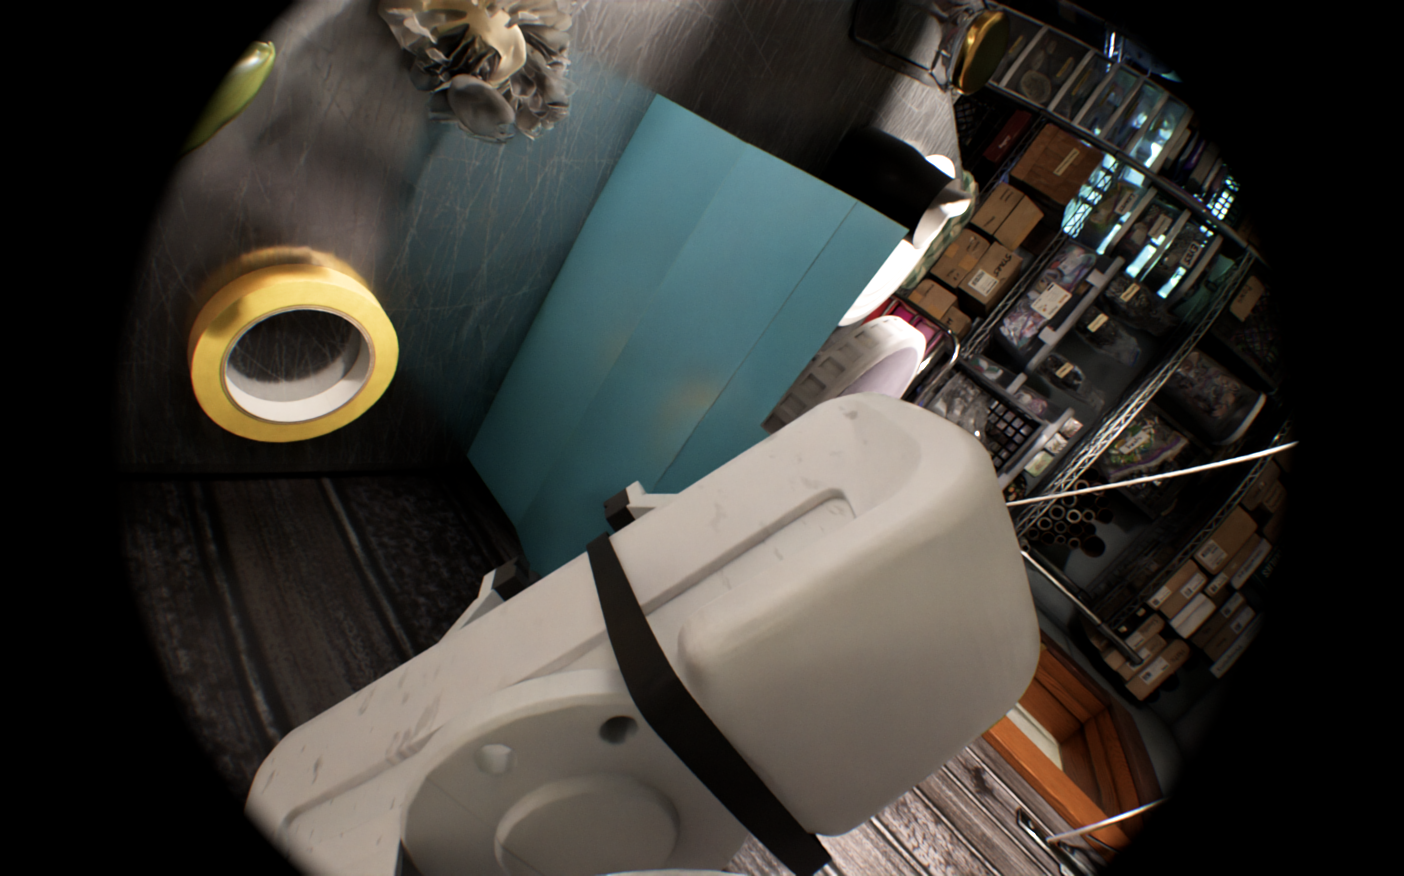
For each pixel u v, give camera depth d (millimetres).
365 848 77
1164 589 1366
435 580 357
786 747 75
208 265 213
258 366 264
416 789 72
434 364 351
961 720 84
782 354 251
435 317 327
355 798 94
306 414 290
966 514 73
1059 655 1334
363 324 276
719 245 291
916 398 1356
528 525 390
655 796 80
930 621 75
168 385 231
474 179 282
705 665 69
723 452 269
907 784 86
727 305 279
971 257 1682
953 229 1523
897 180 467
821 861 83
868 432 111
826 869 347
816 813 82
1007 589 80
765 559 99
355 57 201
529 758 75
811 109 428
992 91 1650
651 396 312
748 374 263
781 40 354
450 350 353
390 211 262
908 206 467
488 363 385
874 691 76
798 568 74
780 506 108
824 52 390
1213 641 1378
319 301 250
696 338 292
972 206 1464
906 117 533
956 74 351
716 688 69
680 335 302
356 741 108
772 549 101
